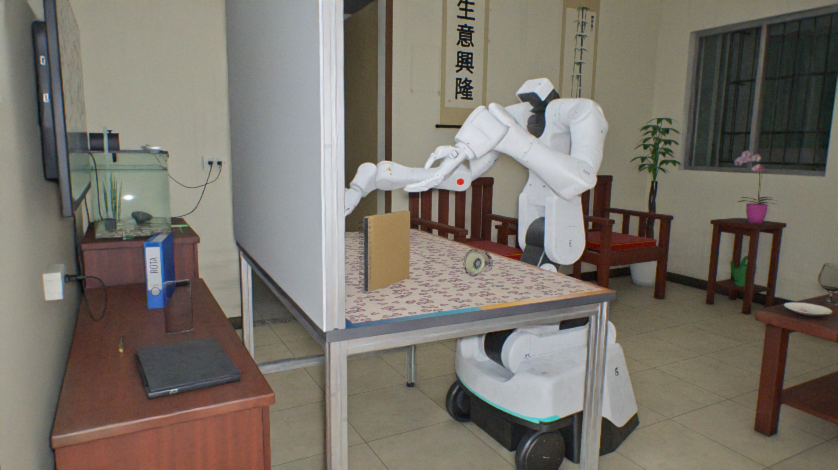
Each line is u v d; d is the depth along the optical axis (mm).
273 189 1445
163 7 2909
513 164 4148
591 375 1488
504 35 3946
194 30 2994
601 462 1969
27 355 1108
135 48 2875
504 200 4156
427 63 3688
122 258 2307
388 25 3511
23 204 1181
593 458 1520
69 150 1227
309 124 1100
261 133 1548
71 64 1466
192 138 3067
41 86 1217
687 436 2158
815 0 3624
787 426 2248
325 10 1004
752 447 2084
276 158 1391
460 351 2109
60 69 1165
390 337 1174
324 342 1168
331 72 1034
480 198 3961
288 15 1202
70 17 1552
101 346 1597
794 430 2216
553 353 1985
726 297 4228
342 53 1029
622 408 2010
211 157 3093
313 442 2074
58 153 1183
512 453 2019
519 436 1930
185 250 2420
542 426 1781
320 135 1037
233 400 1272
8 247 999
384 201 3684
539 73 4142
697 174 4441
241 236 1988
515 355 1901
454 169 1402
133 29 2859
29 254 1212
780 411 2377
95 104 2827
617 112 4582
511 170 4147
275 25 1318
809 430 2218
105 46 2811
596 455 1513
